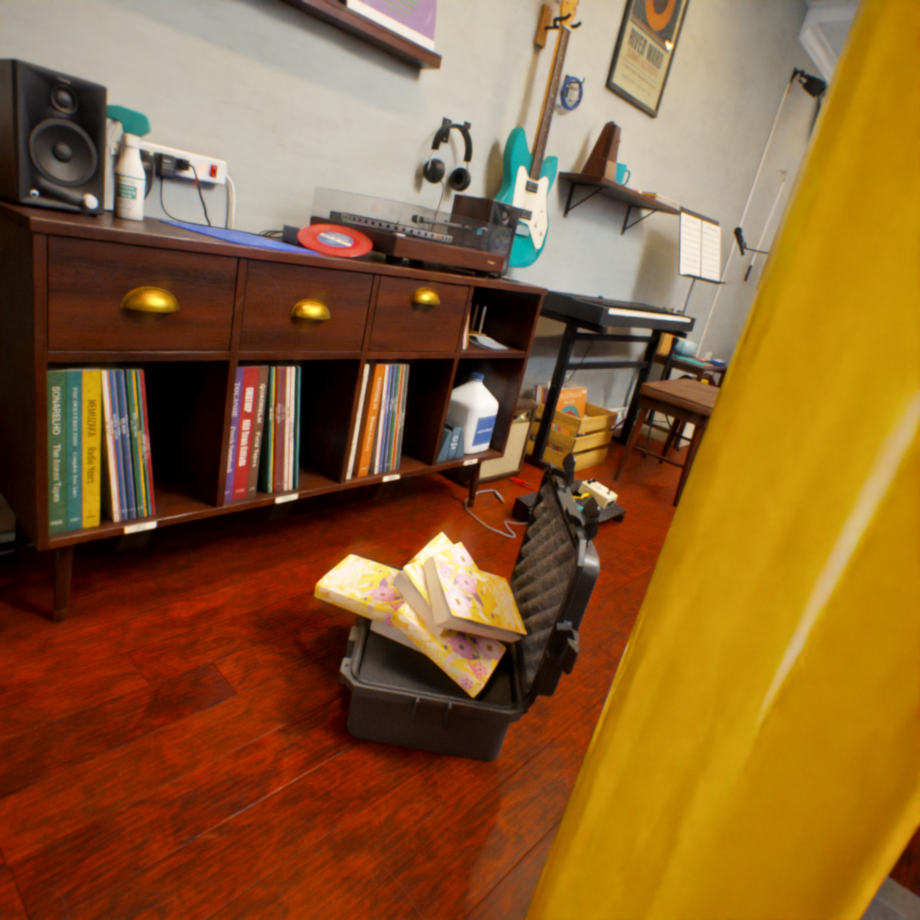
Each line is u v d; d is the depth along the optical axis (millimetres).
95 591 1332
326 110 1645
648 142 2831
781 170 4069
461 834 967
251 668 1214
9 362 1092
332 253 1378
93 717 1030
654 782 63
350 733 1107
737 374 59
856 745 52
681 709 60
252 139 1533
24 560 1381
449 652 1084
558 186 2476
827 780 53
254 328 1250
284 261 1233
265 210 1627
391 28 1634
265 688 1172
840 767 53
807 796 54
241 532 1688
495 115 2089
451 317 1663
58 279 967
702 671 58
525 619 1247
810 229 51
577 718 1268
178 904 791
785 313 53
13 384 1090
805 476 50
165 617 1301
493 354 1857
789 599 52
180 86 1373
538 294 1925
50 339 990
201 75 1396
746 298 4560
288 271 1257
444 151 1988
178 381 1403
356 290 1400
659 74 2679
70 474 1110
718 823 58
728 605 56
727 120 3310
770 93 3571
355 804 979
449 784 1051
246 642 1281
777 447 52
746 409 56
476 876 907
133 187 1180
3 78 974
